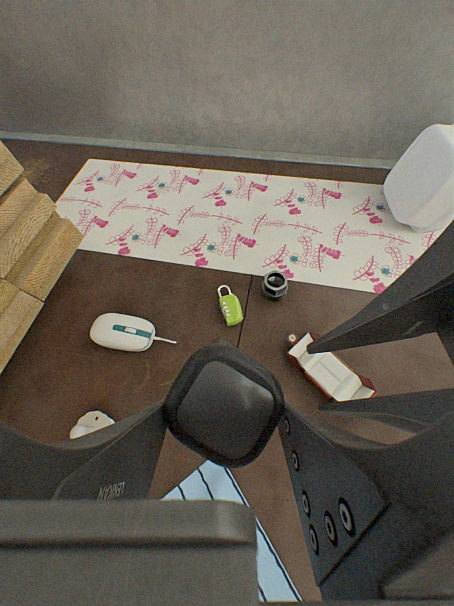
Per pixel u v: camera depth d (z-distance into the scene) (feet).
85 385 1.201
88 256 1.578
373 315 0.415
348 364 1.182
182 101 1.791
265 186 1.793
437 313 0.415
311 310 1.323
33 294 1.097
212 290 1.413
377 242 1.506
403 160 1.446
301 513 0.335
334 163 1.862
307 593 0.838
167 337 1.294
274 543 0.901
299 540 0.901
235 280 1.436
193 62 1.579
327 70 1.479
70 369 1.241
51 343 1.312
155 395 1.162
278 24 1.355
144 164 1.990
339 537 0.233
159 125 1.980
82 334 1.327
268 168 1.892
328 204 1.676
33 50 1.706
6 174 0.937
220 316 1.334
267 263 1.476
